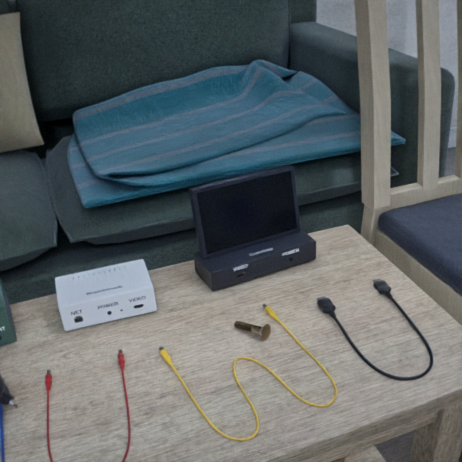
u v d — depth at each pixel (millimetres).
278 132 1412
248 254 960
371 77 966
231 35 1656
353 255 1028
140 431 706
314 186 1355
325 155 1318
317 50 1671
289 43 1812
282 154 1309
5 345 838
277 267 980
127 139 1397
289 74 1742
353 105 1572
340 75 1591
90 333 860
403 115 1382
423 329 860
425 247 978
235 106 1588
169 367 800
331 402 740
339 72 1591
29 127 1423
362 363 803
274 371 792
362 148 1055
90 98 1600
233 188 933
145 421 719
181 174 1227
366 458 1037
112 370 795
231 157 1299
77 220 1214
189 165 1266
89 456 673
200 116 1528
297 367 798
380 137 1017
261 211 970
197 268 970
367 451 1050
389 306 907
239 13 1634
